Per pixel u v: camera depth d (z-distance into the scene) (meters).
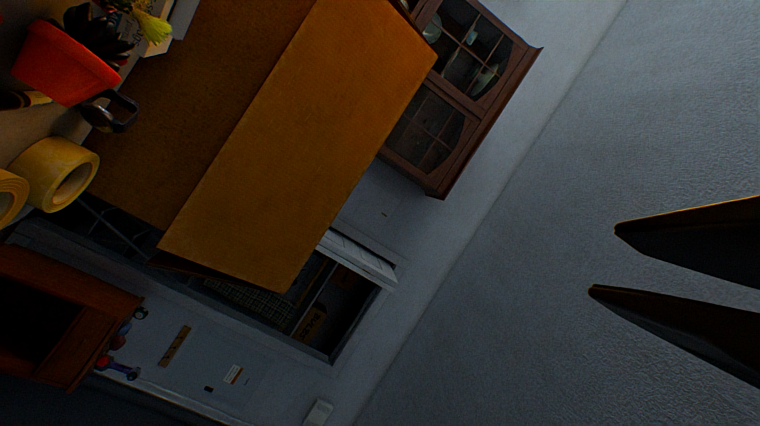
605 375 1.576
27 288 2.405
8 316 2.408
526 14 2.924
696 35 2.227
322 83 0.766
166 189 0.793
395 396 2.759
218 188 0.732
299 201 0.815
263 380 2.851
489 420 1.943
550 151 2.800
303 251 0.854
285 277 0.851
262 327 2.849
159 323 2.649
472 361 2.277
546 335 1.929
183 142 0.788
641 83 2.379
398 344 3.045
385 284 2.598
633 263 1.745
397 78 0.838
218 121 0.797
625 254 1.805
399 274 2.956
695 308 0.076
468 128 2.571
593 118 2.589
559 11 2.976
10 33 0.448
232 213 0.758
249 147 0.737
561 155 2.660
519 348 2.029
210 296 3.401
